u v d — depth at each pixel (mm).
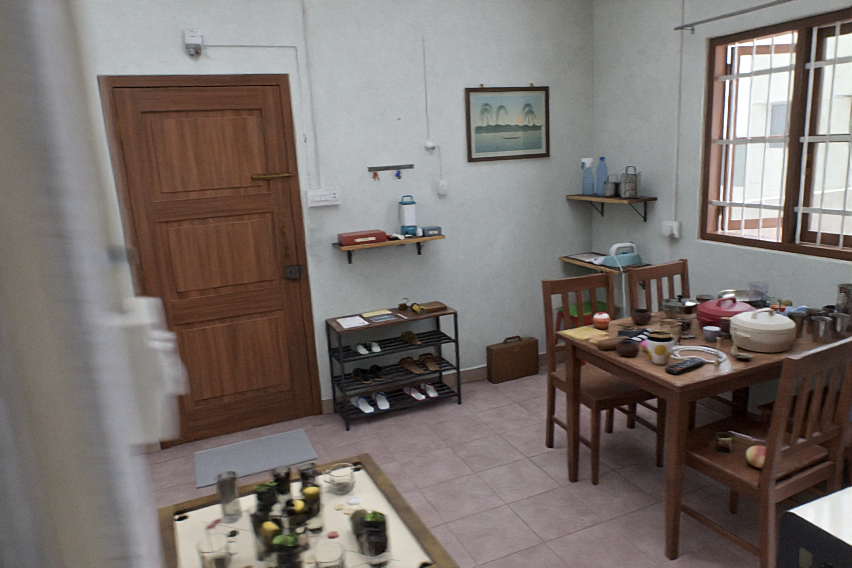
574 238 4339
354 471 2235
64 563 338
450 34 3694
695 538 2467
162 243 3290
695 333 2664
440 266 3961
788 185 2983
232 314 3498
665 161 3652
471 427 3541
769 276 3113
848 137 2720
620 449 3198
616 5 3849
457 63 3747
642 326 2802
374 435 3510
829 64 2752
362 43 3498
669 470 2278
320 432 3586
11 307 305
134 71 3077
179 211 3285
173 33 3113
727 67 3312
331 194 3553
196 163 3276
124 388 417
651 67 3652
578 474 2918
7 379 303
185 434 3520
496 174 3996
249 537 1846
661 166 3687
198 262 3375
